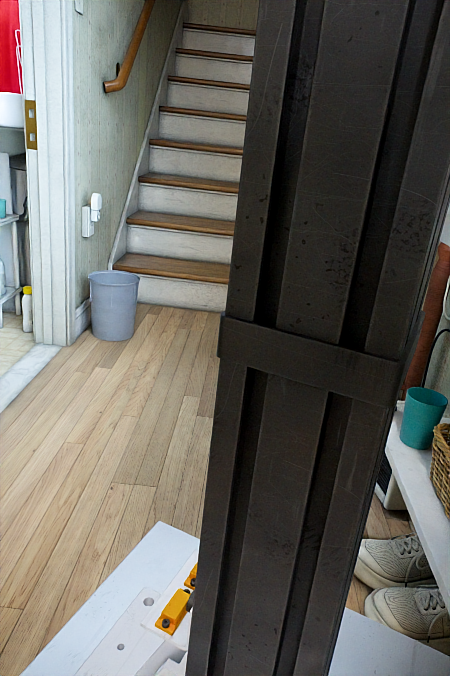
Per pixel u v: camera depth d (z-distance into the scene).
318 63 0.143
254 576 0.209
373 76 0.138
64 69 1.659
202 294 2.548
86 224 2.026
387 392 0.160
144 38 2.677
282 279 0.176
